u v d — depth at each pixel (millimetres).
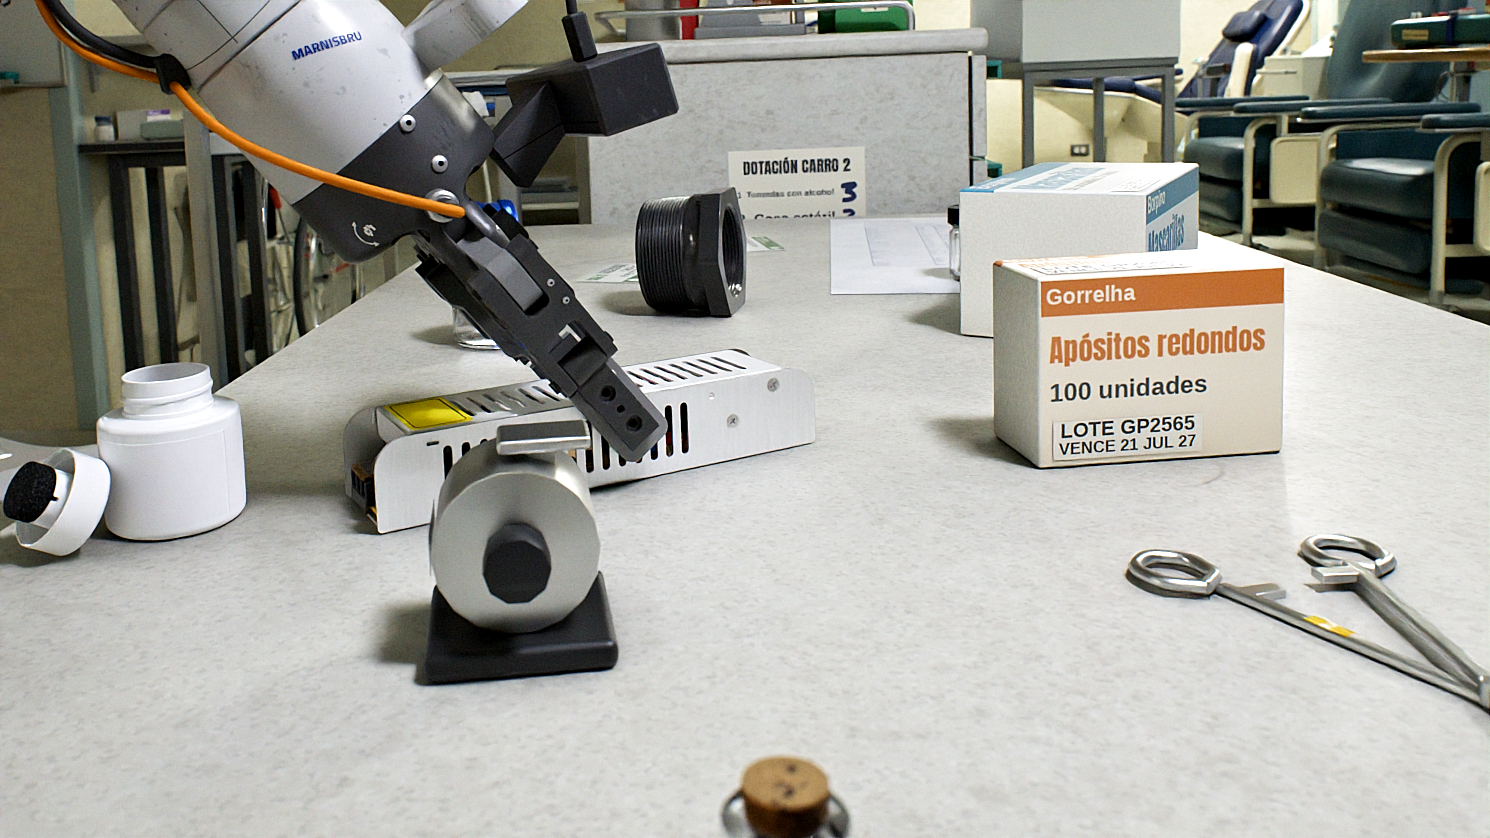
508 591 311
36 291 2913
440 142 425
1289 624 331
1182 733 280
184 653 340
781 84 1320
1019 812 253
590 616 335
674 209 782
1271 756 269
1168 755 271
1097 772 266
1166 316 461
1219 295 462
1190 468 458
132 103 3160
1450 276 3703
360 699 311
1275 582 357
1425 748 270
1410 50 2846
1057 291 456
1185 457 468
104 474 418
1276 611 334
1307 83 5578
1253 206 4861
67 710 311
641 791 266
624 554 398
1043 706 294
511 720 297
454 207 379
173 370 457
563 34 7661
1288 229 6085
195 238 1375
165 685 322
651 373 503
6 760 289
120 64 409
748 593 364
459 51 430
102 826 261
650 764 276
